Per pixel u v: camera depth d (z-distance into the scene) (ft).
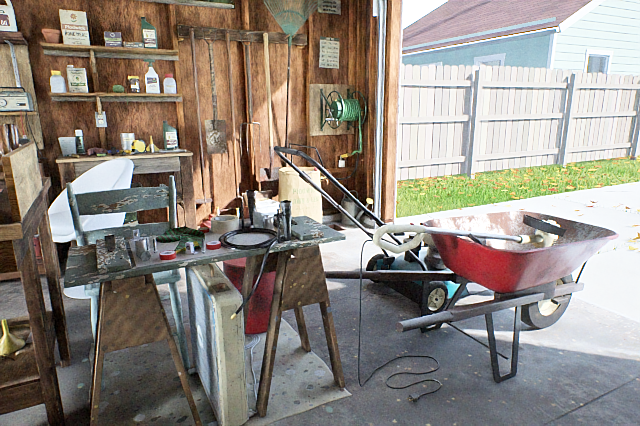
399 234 5.503
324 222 14.377
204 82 12.128
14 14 9.920
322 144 14.250
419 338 7.136
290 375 6.180
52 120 10.681
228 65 11.774
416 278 6.740
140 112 11.543
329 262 10.665
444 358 6.566
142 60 10.746
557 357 6.574
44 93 10.491
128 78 10.722
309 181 7.889
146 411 5.480
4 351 5.247
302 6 12.189
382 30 12.209
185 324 7.665
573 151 27.518
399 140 21.244
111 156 9.953
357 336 7.216
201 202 12.326
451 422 5.242
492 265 5.745
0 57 9.707
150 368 6.383
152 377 6.169
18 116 9.730
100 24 10.714
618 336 7.158
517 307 6.237
